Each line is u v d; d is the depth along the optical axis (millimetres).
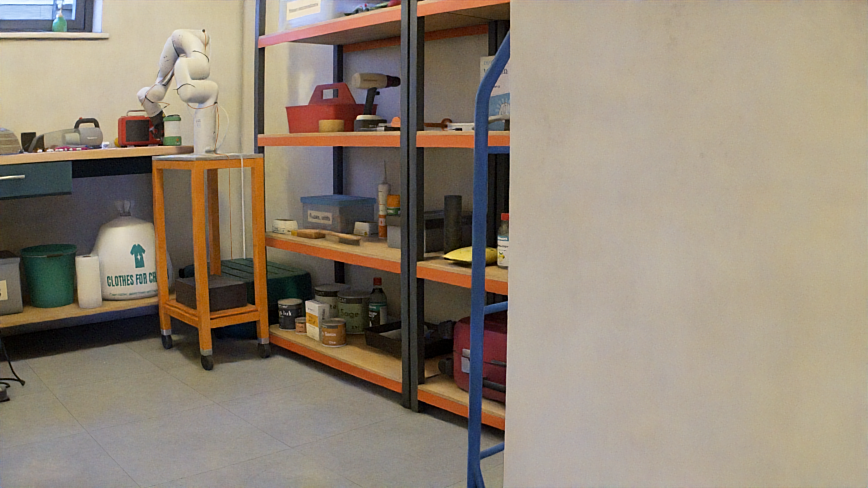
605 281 1025
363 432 2341
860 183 755
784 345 841
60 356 2992
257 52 3050
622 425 1025
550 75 1056
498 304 1439
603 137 1004
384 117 3220
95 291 3097
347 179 3450
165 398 2568
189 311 2994
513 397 1169
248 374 2892
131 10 3560
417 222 2430
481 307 1395
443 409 2559
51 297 3049
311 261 3730
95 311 3061
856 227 764
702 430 932
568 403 1091
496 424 2259
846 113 758
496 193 2745
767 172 839
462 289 2982
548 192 1081
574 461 1092
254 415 2453
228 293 3040
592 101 1010
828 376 801
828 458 804
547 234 1091
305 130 3061
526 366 1144
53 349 3090
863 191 754
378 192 2995
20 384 2589
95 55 3458
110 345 3209
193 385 2729
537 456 1145
